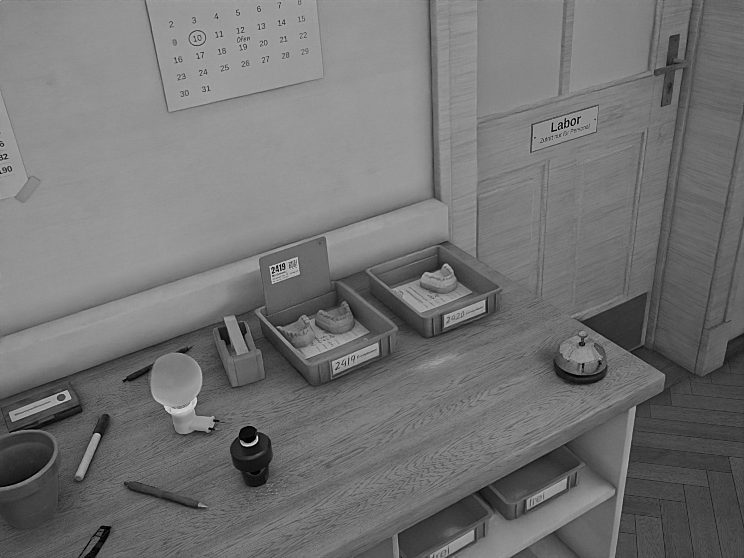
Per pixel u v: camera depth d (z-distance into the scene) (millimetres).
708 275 2427
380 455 1094
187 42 1258
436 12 1463
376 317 1333
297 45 1362
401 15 1453
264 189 1450
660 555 1981
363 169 1551
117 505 1043
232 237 1456
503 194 2089
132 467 1106
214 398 1232
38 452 1045
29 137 1194
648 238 2514
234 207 1432
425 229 1604
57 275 1307
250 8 1291
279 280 1355
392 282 1495
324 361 1219
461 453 1087
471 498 1312
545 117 2048
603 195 2313
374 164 1560
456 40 1522
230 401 1223
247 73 1334
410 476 1054
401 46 1480
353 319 1374
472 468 1060
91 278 1341
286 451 1114
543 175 2143
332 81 1433
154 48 1239
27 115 1180
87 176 1265
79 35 1172
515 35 1905
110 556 968
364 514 1000
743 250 2405
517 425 1130
